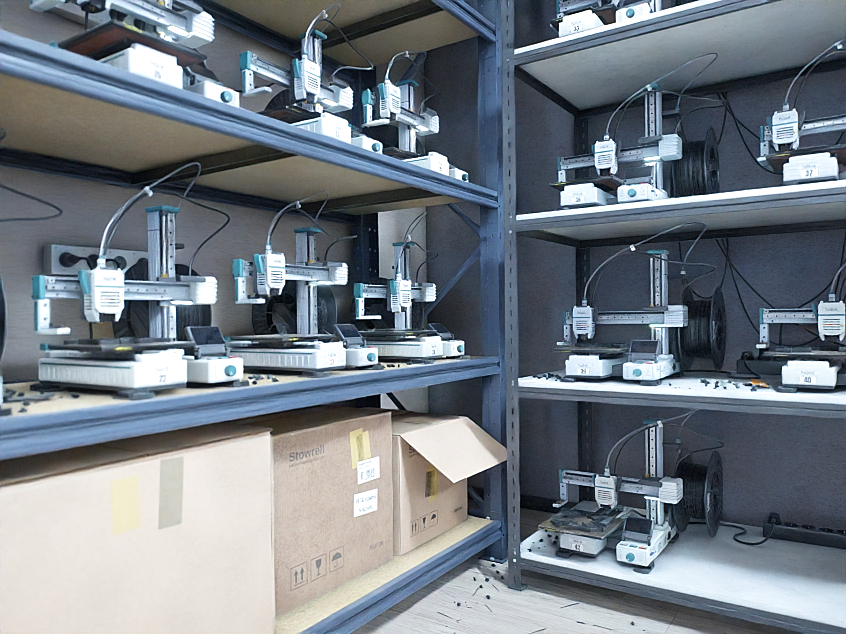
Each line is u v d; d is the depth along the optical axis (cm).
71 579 98.6
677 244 228.7
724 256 220.1
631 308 237.9
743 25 166.4
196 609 117.4
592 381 180.1
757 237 214.5
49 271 151.7
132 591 106.9
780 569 169.3
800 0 153.4
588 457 234.0
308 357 144.1
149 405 104.5
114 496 104.3
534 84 203.3
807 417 206.9
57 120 120.7
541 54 178.7
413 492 183.0
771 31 170.2
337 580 157.2
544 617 167.7
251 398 123.1
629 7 170.8
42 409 97.1
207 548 119.5
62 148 140.3
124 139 134.0
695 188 188.1
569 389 175.1
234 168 148.2
